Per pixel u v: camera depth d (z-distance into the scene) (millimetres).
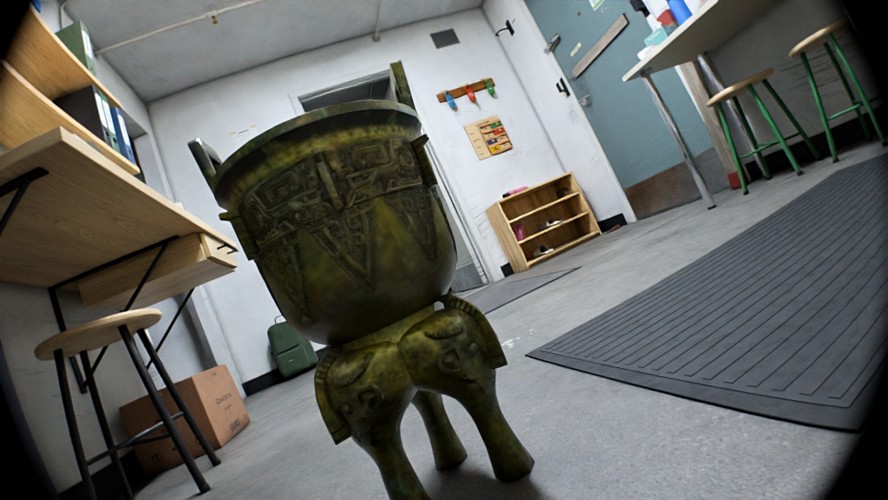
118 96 2463
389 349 403
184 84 3032
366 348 409
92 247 1075
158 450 1234
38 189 706
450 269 446
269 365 2860
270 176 384
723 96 1598
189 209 2943
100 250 1120
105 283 1260
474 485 442
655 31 1808
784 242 750
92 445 1085
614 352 638
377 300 385
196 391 1282
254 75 3228
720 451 309
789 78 1674
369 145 399
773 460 266
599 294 1138
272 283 416
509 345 1019
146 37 2340
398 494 405
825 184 1046
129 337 880
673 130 1797
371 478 577
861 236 552
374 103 403
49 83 1413
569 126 3328
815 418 274
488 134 3534
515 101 3660
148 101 3004
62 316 1195
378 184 393
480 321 432
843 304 406
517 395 662
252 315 2899
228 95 3156
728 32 1754
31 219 784
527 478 410
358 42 3464
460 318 423
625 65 2560
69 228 911
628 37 2444
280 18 2851
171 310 2791
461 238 3487
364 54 3453
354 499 528
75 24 1549
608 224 3346
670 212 2495
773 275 614
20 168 621
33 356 989
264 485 730
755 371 388
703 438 338
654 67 1847
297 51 3299
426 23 3632
